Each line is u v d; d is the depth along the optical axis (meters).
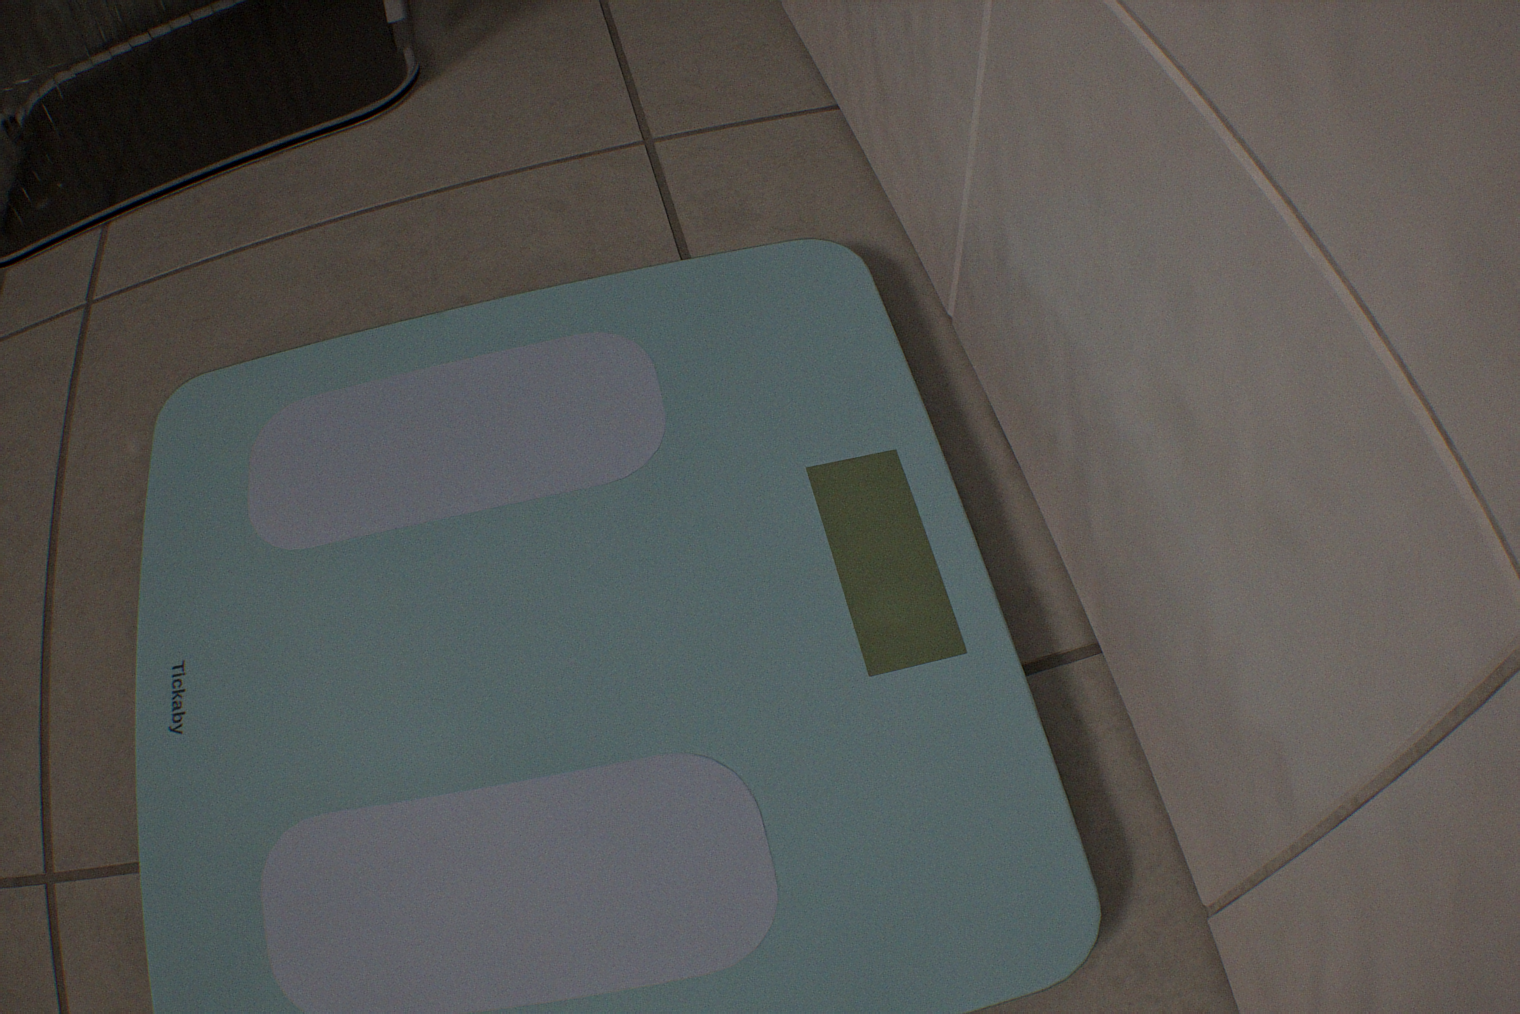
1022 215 0.354
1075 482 0.368
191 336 0.473
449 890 0.316
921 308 0.465
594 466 0.397
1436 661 0.191
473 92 0.559
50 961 0.315
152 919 0.306
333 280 0.486
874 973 0.302
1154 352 0.290
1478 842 0.179
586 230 0.495
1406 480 0.192
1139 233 0.280
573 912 0.313
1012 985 0.297
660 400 0.411
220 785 0.333
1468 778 0.182
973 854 0.320
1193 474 0.284
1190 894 0.331
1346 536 0.218
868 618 0.363
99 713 0.371
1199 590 0.295
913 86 0.421
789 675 0.353
